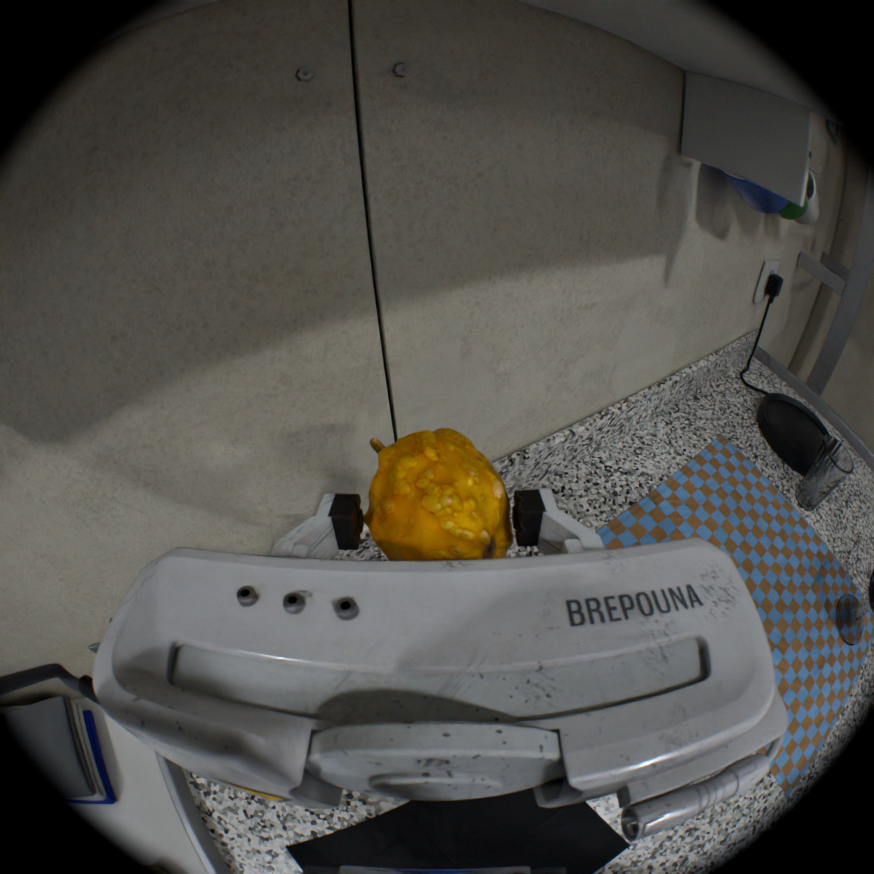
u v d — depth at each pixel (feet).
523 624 0.304
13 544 0.554
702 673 0.234
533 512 0.479
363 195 0.611
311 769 0.216
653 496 1.390
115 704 0.178
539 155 0.678
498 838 0.623
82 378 0.514
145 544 0.812
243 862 0.501
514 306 0.929
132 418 0.622
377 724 0.197
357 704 0.250
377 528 0.530
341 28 0.358
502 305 0.910
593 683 0.252
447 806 0.710
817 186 1.405
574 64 0.533
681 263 1.145
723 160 0.681
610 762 0.183
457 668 0.272
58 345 0.451
